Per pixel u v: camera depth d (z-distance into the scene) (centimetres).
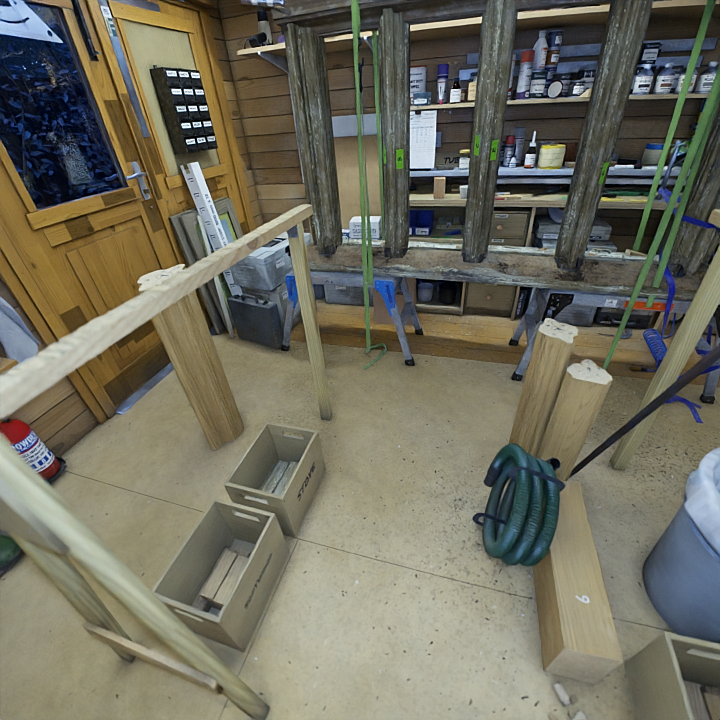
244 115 254.5
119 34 161.7
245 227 275.7
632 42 110.3
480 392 180.6
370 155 241.5
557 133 210.5
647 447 145.4
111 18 156.6
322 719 84.8
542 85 183.7
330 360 212.3
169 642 64.1
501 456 121.8
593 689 85.6
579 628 81.1
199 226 218.5
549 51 181.8
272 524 105.6
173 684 91.7
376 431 163.3
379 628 100.2
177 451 160.5
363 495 136.4
